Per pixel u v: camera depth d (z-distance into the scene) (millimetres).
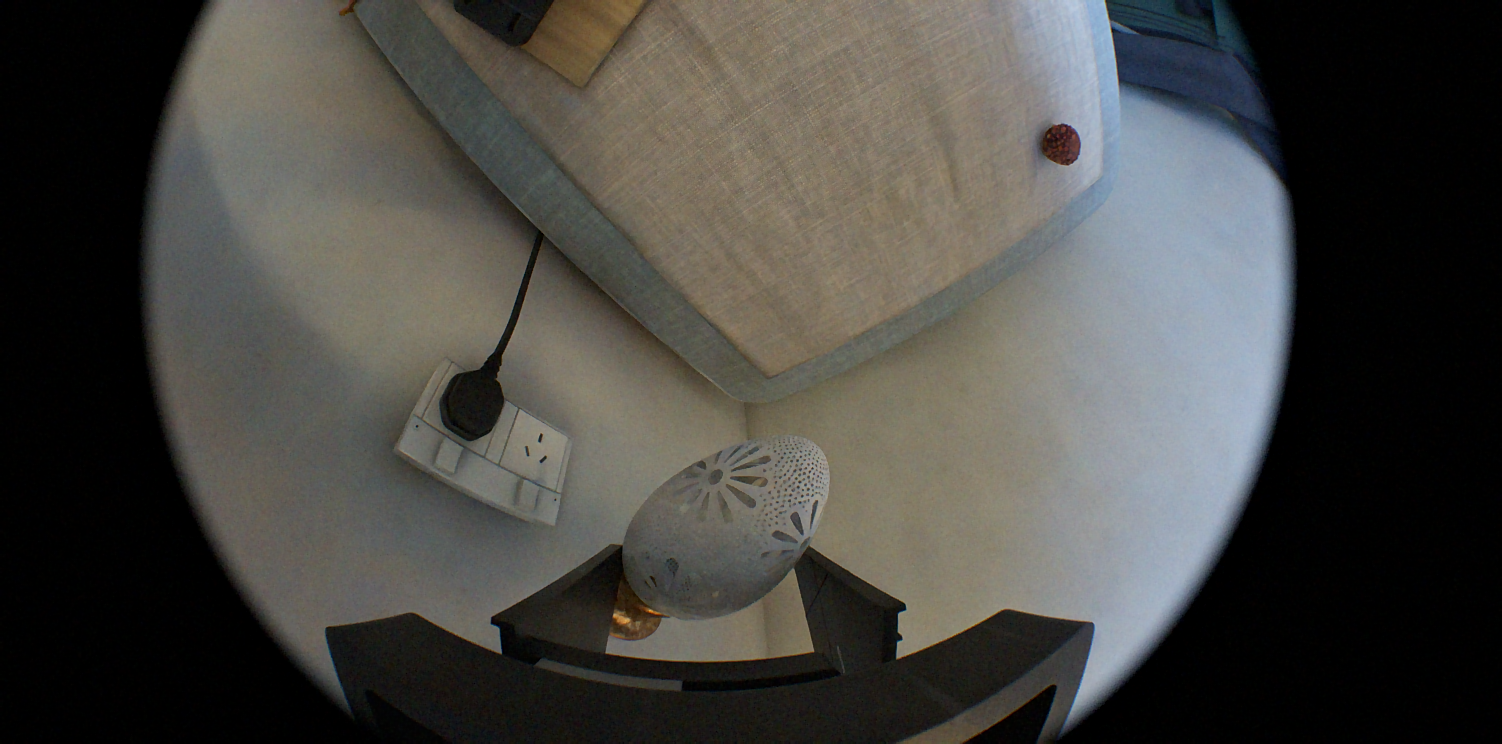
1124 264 260
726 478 83
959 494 277
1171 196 207
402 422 141
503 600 121
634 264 309
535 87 210
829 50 205
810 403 505
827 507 368
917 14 183
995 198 274
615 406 326
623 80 215
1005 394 316
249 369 53
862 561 288
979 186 267
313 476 68
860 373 487
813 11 188
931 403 381
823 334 373
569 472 235
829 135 244
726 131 241
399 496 112
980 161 252
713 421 470
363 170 173
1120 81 370
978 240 304
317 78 126
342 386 113
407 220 205
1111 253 286
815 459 85
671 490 90
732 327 359
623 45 200
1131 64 279
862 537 311
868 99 226
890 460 364
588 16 177
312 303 111
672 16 190
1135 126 308
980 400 336
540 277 326
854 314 357
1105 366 227
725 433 479
